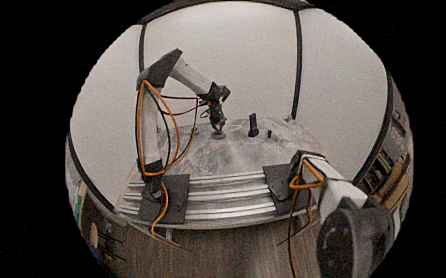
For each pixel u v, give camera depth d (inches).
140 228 16.82
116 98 12.61
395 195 11.24
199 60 21.43
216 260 30.00
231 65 23.71
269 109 33.30
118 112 14.46
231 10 10.82
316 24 8.07
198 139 26.98
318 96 21.71
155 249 29.31
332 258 2.20
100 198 8.64
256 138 26.56
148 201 13.36
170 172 19.49
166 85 23.93
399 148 19.55
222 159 21.71
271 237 35.88
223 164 20.77
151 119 9.41
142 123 8.62
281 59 22.91
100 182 9.92
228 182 17.33
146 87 6.76
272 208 13.40
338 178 5.43
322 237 3.51
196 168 20.17
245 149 23.70
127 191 15.68
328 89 17.70
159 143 26.90
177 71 9.39
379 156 31.48
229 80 26.49
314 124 26.05
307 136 27.59
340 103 15.79
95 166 8.98
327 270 2.02
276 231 37.40
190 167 20.37
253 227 39.21
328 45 10.60
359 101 10.93
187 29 13.76
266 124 31.83
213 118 21.89
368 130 10.72
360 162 13.50
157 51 15.97
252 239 35.83
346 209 2.93
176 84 24.54
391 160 25.30
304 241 32.86
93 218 18.56
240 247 33.76
